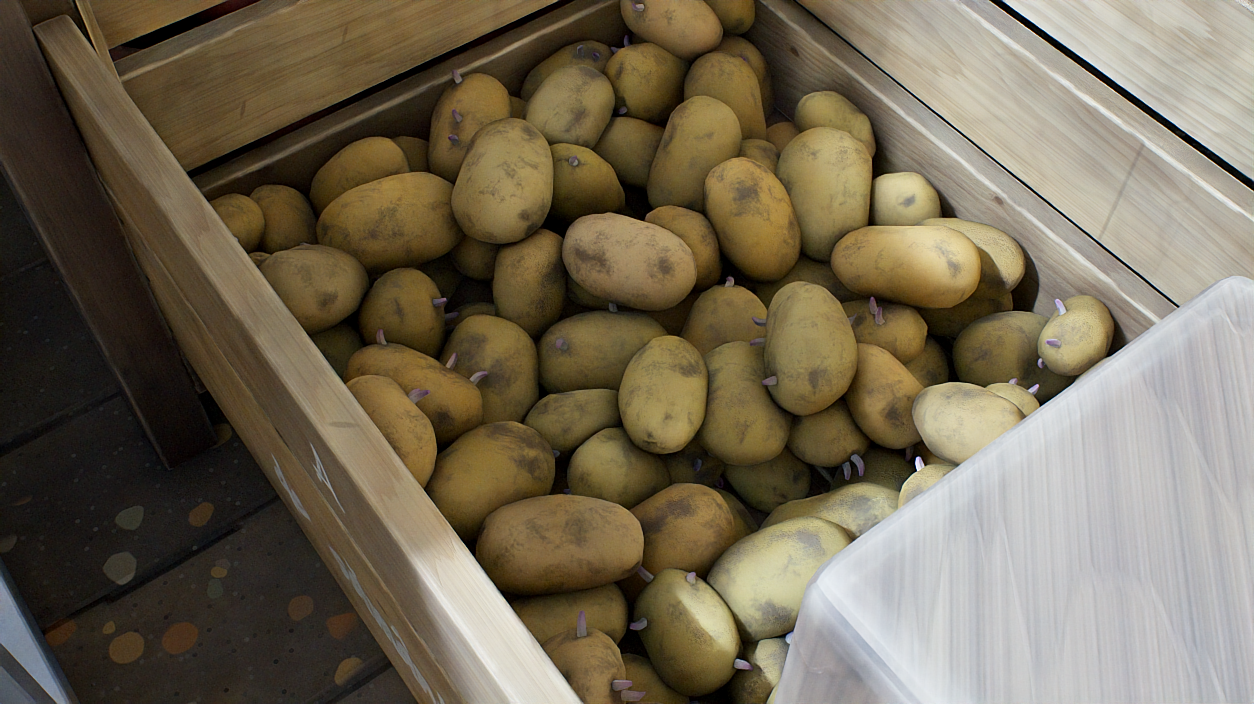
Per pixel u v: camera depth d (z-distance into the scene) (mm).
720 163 877
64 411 1039
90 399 1046
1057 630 79
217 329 672
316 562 964
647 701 675
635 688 676
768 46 1014
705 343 827
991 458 87
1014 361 827
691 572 692
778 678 681
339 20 838
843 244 834
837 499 743
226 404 823
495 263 832
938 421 706
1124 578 81
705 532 716
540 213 811
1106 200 797
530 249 823
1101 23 733
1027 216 865
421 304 782
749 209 835
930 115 919
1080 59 876
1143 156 756
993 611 80
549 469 745
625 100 935
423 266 901
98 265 823
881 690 79
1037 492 85
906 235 813
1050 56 791
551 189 822
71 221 787
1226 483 85
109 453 1017
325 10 826
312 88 862
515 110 928
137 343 891
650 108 941
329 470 584
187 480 1004
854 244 827
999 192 876
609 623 683
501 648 496
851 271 826
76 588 948
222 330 656
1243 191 727
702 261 834
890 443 763
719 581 699
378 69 888
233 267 605
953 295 807
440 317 803
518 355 795
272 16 804
